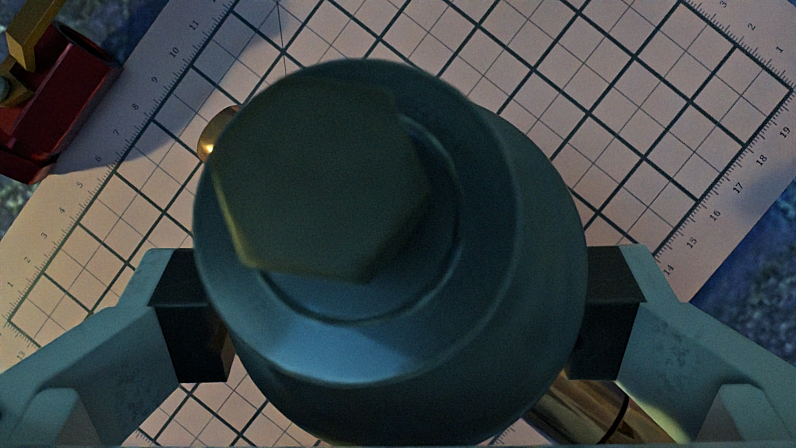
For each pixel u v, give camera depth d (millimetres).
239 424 231
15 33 190
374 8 216
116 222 229
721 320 217
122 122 226
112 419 89
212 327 93
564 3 211
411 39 216
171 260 100
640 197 213
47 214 231
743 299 216
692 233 213
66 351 81
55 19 228
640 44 210
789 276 214
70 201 230
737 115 209
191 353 96
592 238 216
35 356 81
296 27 218
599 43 211
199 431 233
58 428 70
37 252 233
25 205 232
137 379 91
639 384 94
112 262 231
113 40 226
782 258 213
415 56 216
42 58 200
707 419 76
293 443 230
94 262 231
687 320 86
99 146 228
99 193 229
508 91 214
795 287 214
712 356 80
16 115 201
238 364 230
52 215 231
